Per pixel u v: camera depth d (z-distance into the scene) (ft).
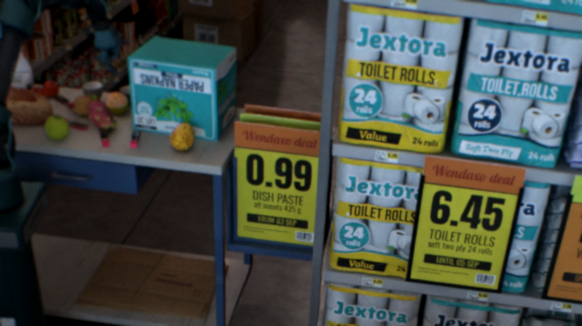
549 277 8.152
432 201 7.794
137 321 9.628
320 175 7.817
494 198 7.713
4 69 7.282
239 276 10.595
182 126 8.448
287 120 8.517
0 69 7.265
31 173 8.552
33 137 8.492
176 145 8.395
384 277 8.573
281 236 9.081
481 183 7.634
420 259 8.192
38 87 9.182
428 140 7.634
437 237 8.023
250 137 8.406
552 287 8.240
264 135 8.378
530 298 8.524
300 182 8.661
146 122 8.786
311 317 8.835
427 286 8.557
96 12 8.561
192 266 10.590
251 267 10.875
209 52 8.723
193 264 10.631
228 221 8.884
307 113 8.708
